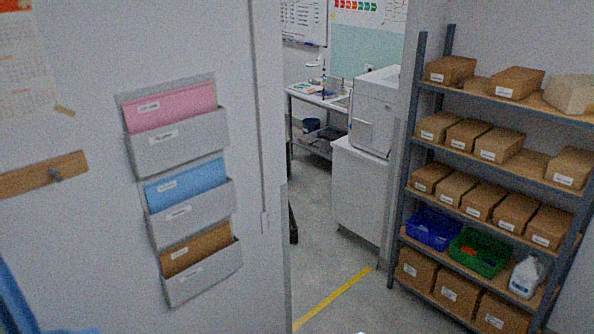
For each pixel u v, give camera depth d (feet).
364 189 10.097
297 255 10.833
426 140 7.551
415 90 7.278
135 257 4.675
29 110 3.415
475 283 8.186
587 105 5.585
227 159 5.105
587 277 7.228
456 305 8.442
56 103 3.539
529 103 6.078
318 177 14.440
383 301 9.390
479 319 8.097
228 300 6.096
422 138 7.602
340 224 11.568
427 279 8.794
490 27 6.999
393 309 9.180
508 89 6.179
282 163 5.842
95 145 3.903
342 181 10.624
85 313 4.483
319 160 15.576
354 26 14.019
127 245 4.545
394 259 9.260
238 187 5.409
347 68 14.924
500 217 6.970
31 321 3.950
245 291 6.302
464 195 7.599
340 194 10.872
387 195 9.191
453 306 8.515
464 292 8.162
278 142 5.631
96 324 4.632
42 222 3.817
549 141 6.920
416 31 7.255
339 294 9.595
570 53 6.252
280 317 7.261
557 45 6.345
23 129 3.437
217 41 4.415
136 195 4.400
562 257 6.326
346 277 10.086
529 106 5.968
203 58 4.371
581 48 6.124
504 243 8.028
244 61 4.754
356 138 9.873
